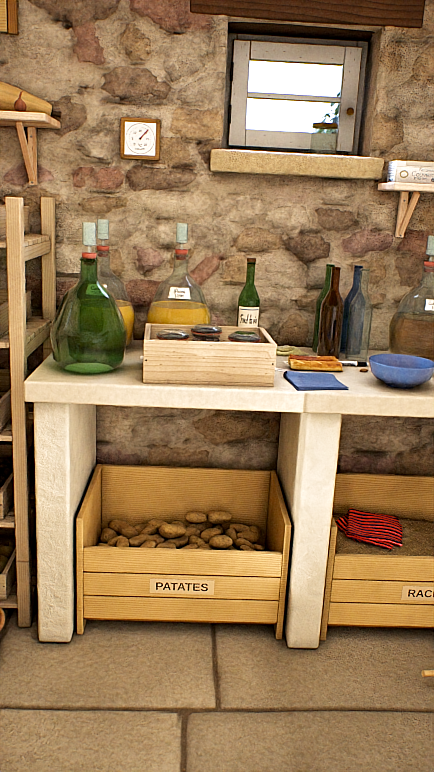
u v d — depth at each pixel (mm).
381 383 1994
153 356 1849
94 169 2304
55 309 2375
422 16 2195
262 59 2375
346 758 1733
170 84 2247
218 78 2232
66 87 2249
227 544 2271
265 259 2387
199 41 2208
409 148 2316
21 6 2152
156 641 2149
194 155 2314
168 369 1862
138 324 2436
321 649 2154
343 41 2394
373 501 2530
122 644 2127
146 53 2213
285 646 2158
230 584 2131
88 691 1920
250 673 2027
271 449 2585
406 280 2430
